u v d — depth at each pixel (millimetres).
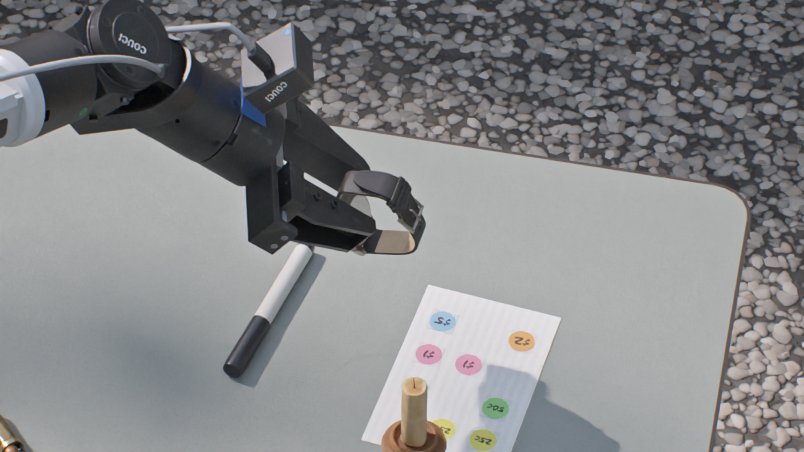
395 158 1845
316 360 1704
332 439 1655
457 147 1853
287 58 1505
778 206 2801
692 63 2970
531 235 1789
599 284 1755
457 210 1807
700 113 2909
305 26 3012
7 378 1693
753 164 2849
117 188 1822
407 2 3047
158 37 1500
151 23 1499
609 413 1672
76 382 1691
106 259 1771
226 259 1772
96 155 1846
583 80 2949
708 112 2910
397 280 1758
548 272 1763
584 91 2935
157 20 1504
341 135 1862
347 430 1660
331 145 1621
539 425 1665
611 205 1811
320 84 2943
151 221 1798
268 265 1768
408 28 3014
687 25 3018
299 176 1559
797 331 2669
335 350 1710
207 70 1530
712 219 1801
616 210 1807
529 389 1686
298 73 1500
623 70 2961
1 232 1790
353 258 1773
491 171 1835
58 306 1739
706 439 1657
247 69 1522
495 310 1737
